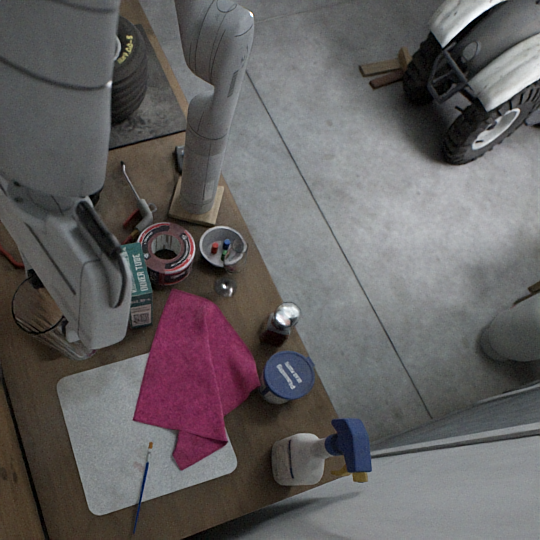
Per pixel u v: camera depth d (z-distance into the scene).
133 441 0.683
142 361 0.720
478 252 1.826
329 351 1.672
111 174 0.825
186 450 0.677
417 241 1.828
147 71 0.826
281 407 0.712
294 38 2.125
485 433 0.775
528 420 0.829
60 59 0.148
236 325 0.749
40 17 0.136
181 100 0.883
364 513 0.546
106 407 0.696
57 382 0.708
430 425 1.500
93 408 0.695
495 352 1.659
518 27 1.521
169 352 0.724
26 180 0.191
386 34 2.159
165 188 0.822
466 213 1.879
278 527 0.660
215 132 0.613
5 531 0.493
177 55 2.062
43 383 0.706
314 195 1.872
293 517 0.698
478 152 1.875
